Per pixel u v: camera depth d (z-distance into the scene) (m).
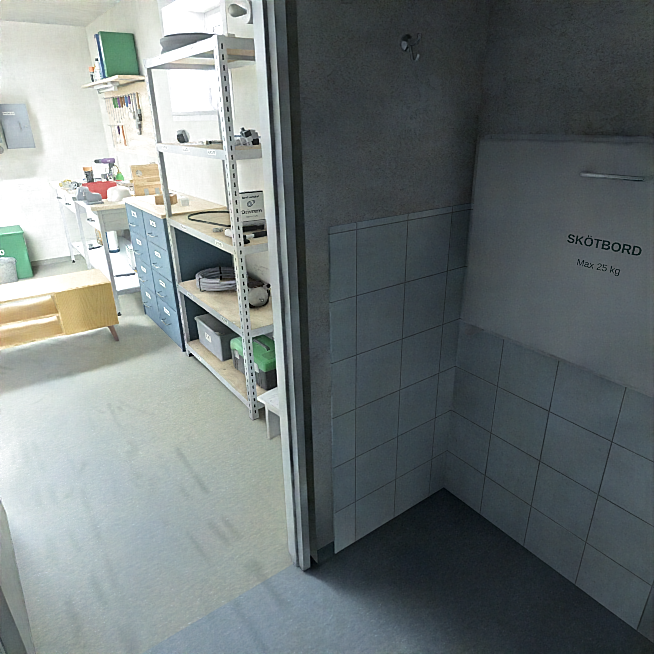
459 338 1.822
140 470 2.252
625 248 1.141
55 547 1.854
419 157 1.441
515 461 1.745
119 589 1.683
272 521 1.953
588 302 1.246
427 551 1.805
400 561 1.767
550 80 1.328
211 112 3.044
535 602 1.610
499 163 1.357
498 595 1.636
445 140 1.481
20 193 5.174
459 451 1.972
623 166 1.102
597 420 1.449
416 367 1.735
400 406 1.751
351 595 1.646
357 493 1.764
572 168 1.196
